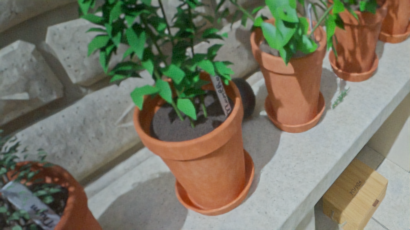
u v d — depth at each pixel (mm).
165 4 474
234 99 448
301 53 540
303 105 572
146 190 506
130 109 491
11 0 333
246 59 657
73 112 432
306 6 763
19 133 394
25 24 362
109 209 480
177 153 367
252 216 490
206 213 464
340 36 660
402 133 1352
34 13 361
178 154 368
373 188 1258
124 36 353
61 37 390
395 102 743
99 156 482
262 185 528
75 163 458
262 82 706
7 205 273
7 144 386
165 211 485
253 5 631
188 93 366
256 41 538
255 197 513
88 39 411
